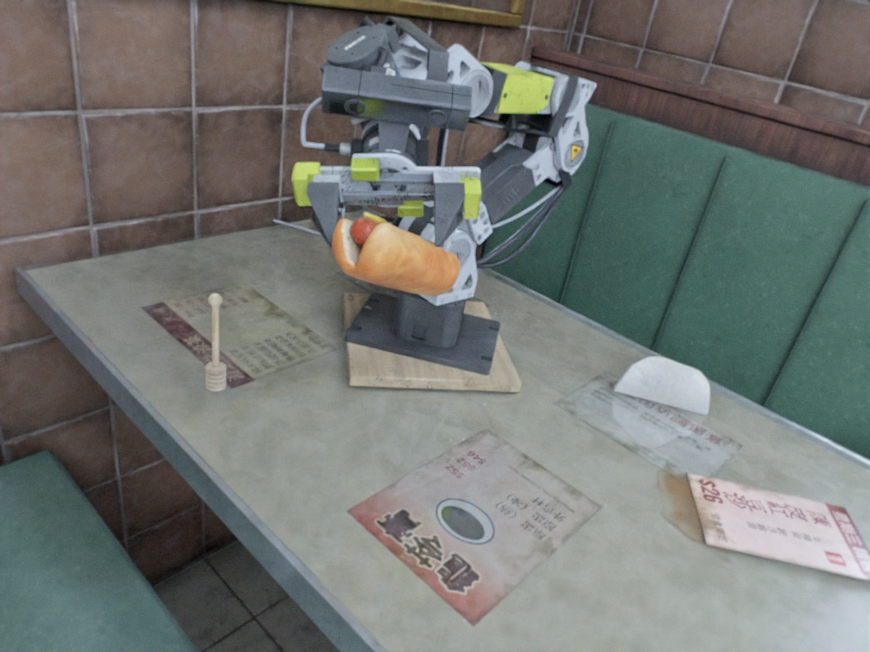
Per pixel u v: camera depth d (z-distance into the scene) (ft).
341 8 3.307
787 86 4.018
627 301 4.494
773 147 3.741
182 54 2.814
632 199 4.268
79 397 3.189
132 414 2.142
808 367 3.799
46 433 3.142
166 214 3.108
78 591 2.510
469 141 4.562
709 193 3.922
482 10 3.970
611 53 4.726
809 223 3.594
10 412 2.959
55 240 2.768
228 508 1.801
